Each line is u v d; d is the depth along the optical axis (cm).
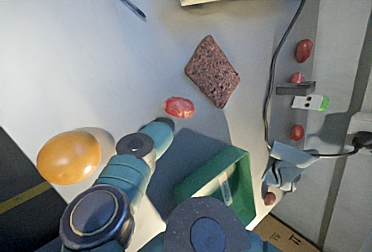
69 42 14.4
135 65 17.8
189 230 5.0
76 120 16.3
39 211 84.6
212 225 5.1
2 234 78.9
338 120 40.6
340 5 32.0
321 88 40.6
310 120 46.1
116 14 15.7
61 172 12.4
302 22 32.0
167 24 18.4
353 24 31.7
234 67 25.6
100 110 17.2
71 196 18.0
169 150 23.3
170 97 20.0
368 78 31.6
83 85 15.8
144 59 18.1
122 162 11.0
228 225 5.2
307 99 35.9
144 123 20.2
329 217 54.6
